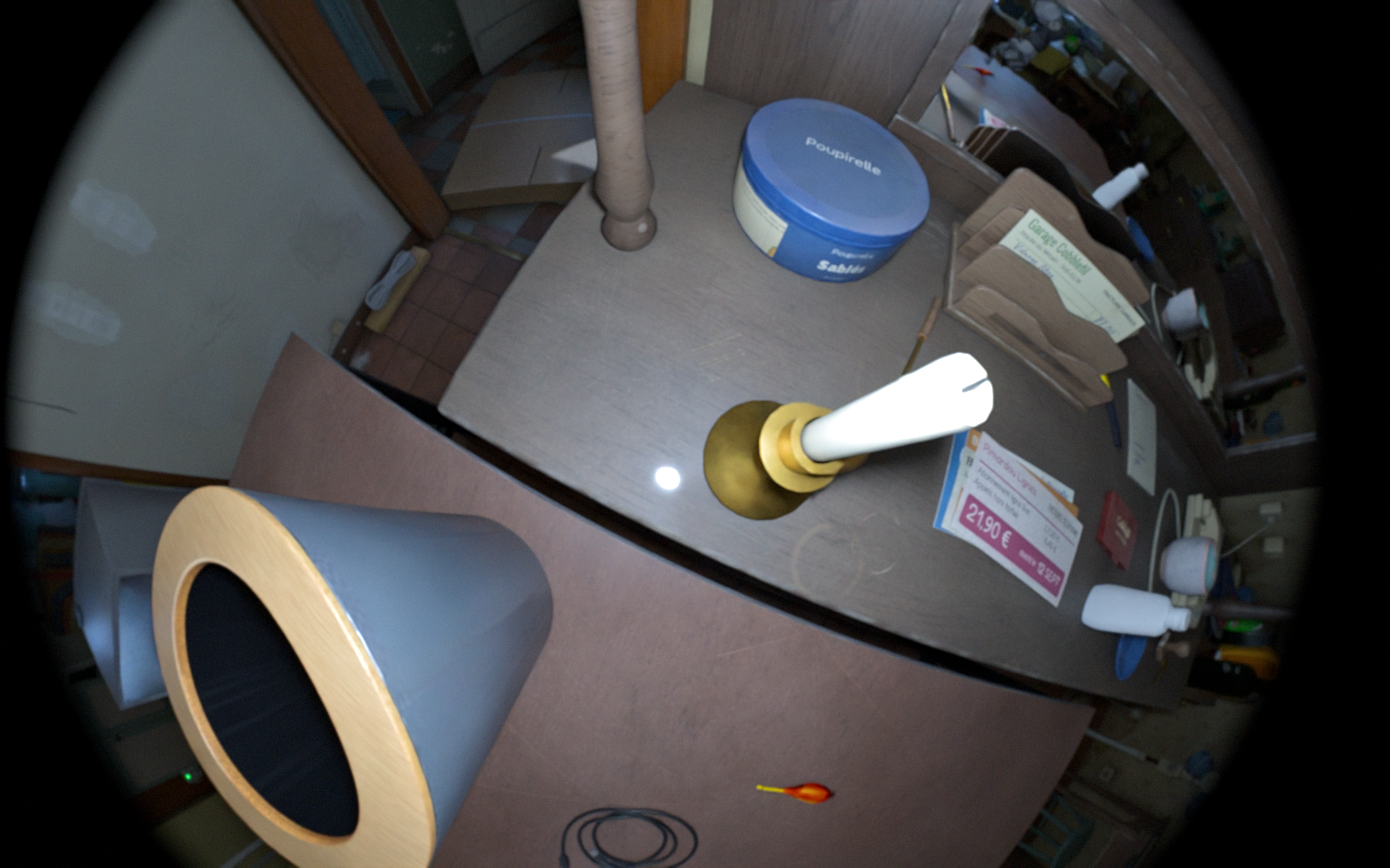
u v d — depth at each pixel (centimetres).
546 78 140.1
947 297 30.8
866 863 30.9
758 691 37.6
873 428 11.5
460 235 132.4
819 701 37.3
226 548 10.6
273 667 18.2
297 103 53.8
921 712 36.6
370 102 71.3
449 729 13.0
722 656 38.5
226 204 50.9
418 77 129.5
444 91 149.4
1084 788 68.0
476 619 20.6
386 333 124.4
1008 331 28.5
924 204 25.0
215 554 10.5
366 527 17.7
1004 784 32.7
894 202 24.8
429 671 13.7
